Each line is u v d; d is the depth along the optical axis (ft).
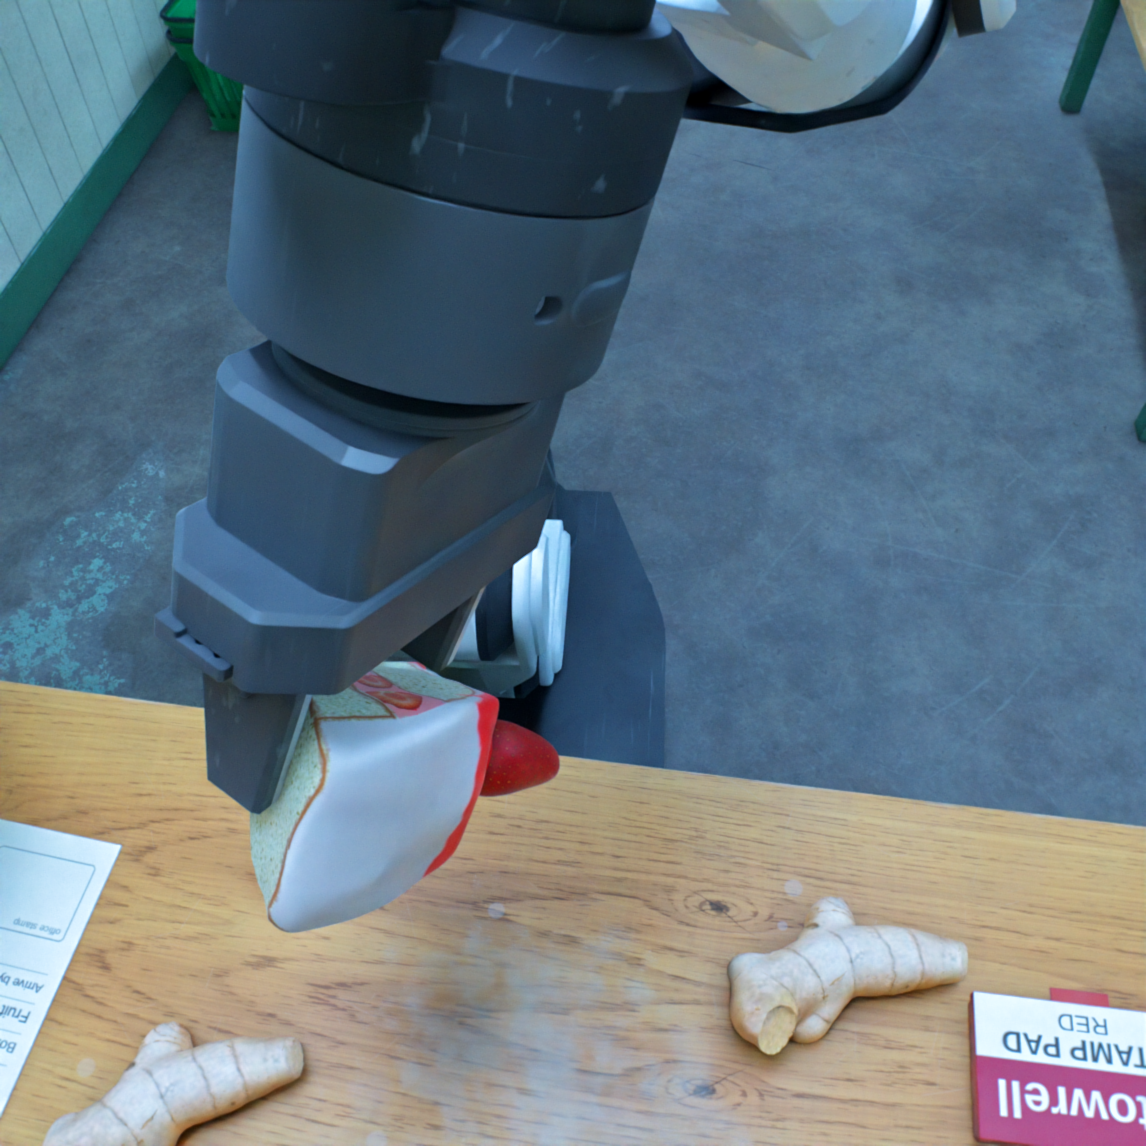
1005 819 2.069
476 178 0.639
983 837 2.049
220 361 6.515
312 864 0.970
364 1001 1.882
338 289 0.690
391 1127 1.762
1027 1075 1.751
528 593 2.922
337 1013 1.870
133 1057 1.826
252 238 0.717
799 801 2.097
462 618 1.145
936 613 5.392
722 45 0.991
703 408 6.237
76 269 7.065
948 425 6.149
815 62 1.062
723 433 6.121
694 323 6.668
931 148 7.791
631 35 0.656
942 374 6.394
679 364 6.454
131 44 7.462
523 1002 1.880
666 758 4.942
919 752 4.944
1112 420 6.168
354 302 0.692
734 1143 1.743
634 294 6.833
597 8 0.634
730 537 5.684
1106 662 5.214
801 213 7.326
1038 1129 1.703
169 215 7.396
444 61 0.597
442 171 0.635
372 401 0.780
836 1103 1.777
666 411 6.225
